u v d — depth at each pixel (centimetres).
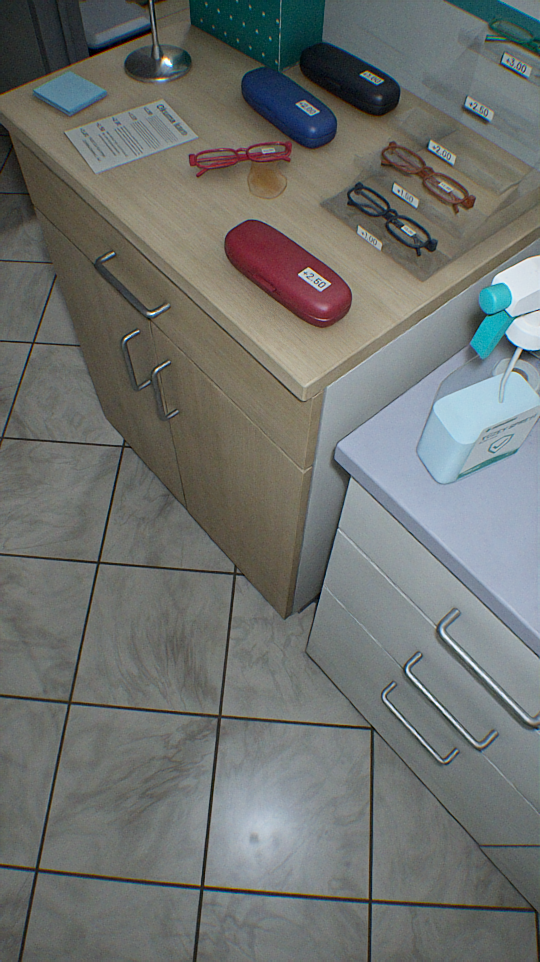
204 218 78.1
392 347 74.2
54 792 128.5
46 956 114.8
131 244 83.8
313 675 140.9
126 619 146.1
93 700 137.5
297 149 85.0
